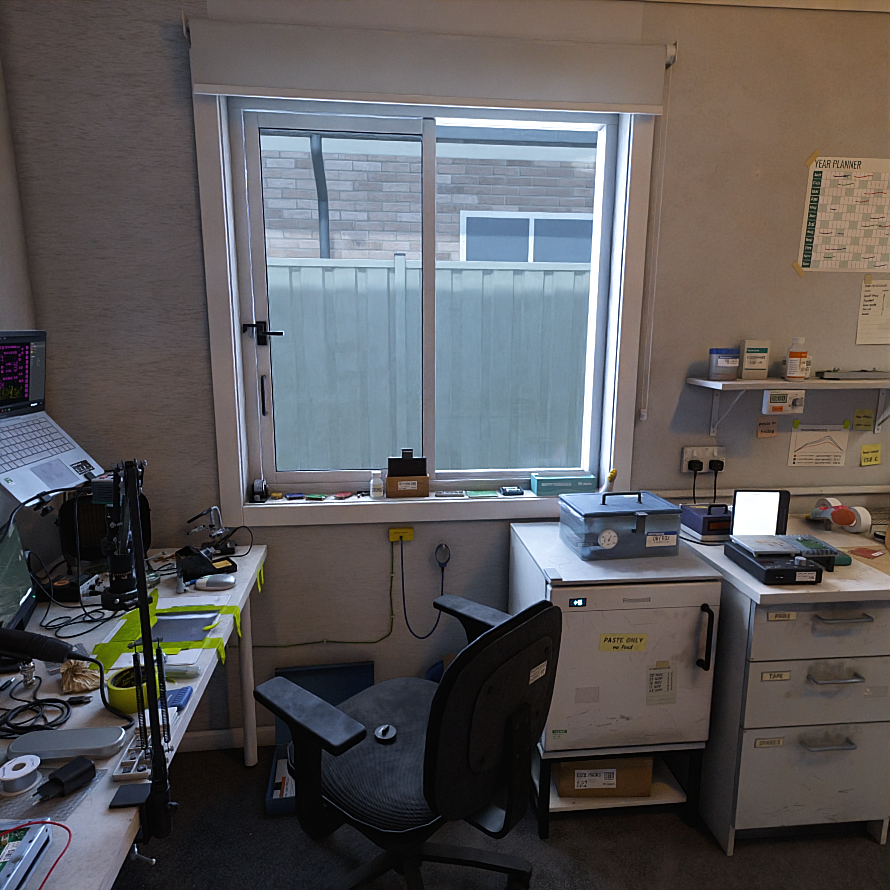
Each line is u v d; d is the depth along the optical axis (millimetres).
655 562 1746
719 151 1968
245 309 1984
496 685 1209
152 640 928
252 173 1920
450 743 1165
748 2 1888
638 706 1708
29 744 1026
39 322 1842
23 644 1129
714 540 1913
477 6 1816
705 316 2062
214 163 1799
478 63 1787
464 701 1160
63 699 1182
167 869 1681
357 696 1686
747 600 1608
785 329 2101
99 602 1587
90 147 1773
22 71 1723
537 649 1308
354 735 1199
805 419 2170
